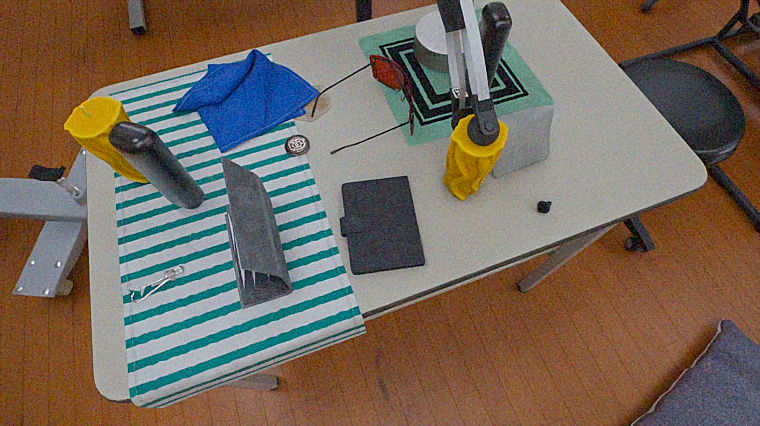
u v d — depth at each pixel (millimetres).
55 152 1519
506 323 1225
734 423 982
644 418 1052
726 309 1242
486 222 567
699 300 1256
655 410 1069
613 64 712
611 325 1221
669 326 1219
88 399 1124
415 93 678
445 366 1168
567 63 713
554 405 1120
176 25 1850
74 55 1762
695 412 1013
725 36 1765
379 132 641
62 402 1120
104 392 465
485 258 543
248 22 1857
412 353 1185
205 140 632
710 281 1285
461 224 566
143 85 687
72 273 1296
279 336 493
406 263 525
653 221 1385
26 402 1119
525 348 1191
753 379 1039
